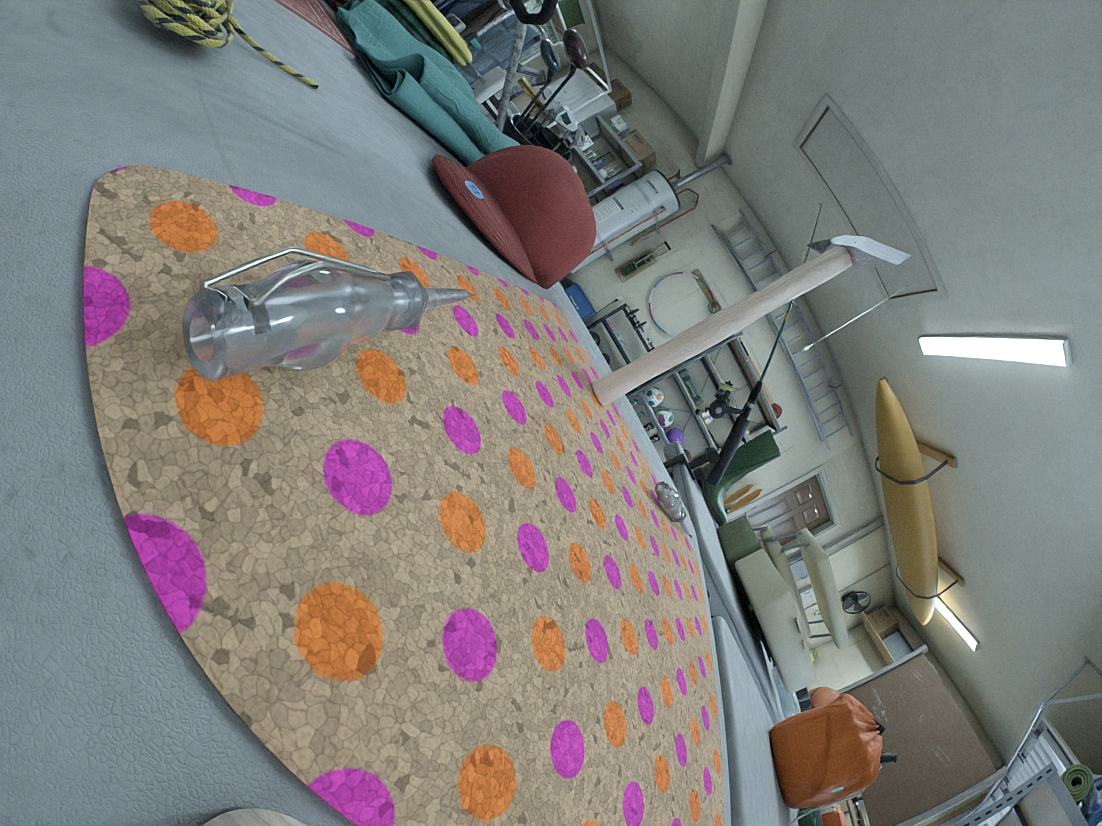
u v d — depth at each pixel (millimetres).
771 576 628
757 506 3949
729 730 218
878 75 793
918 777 494
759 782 193
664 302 3731
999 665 1046
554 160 282
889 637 2859
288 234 74
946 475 1814
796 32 1007
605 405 320
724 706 246
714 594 556
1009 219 595
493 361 158
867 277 1988
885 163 1176
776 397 3571
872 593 3521
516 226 289
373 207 127
